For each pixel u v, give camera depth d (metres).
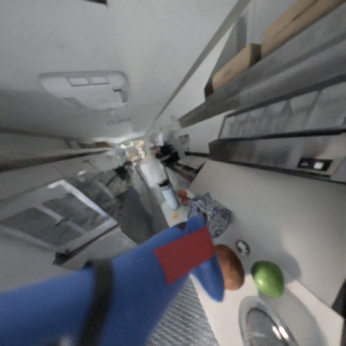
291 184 0.358
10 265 0.477
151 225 1.688
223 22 0.513
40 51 0.422
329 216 0.267
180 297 0.855
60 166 1.066
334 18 0.171
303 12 0.204
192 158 1.172
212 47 0.610
